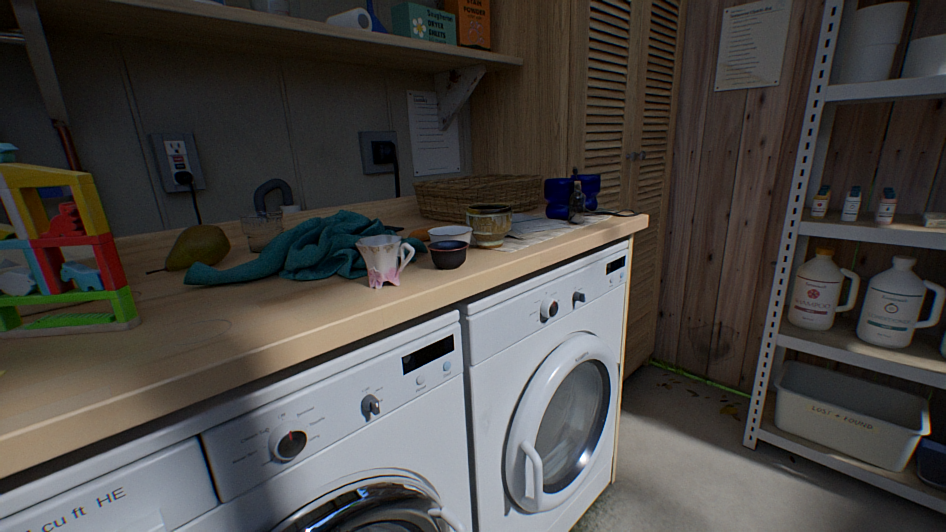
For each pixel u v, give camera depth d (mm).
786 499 1291
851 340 1285
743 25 1488
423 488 669
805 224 1226
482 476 832
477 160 1499
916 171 1278
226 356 417
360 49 957
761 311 1678
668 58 1556
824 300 1318
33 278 462
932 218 1109
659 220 1791
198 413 442
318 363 535
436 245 701
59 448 334
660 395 1827
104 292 470
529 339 860
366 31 880
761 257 1638
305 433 505
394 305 547
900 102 1266
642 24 1365
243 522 496
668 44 1562
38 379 387
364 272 659
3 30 573
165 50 854
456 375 714
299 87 1052
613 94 1327
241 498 488
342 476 586
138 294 610
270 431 494
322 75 1087
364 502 571
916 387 1399
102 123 808
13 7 569
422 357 647
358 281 633
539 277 842
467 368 753
